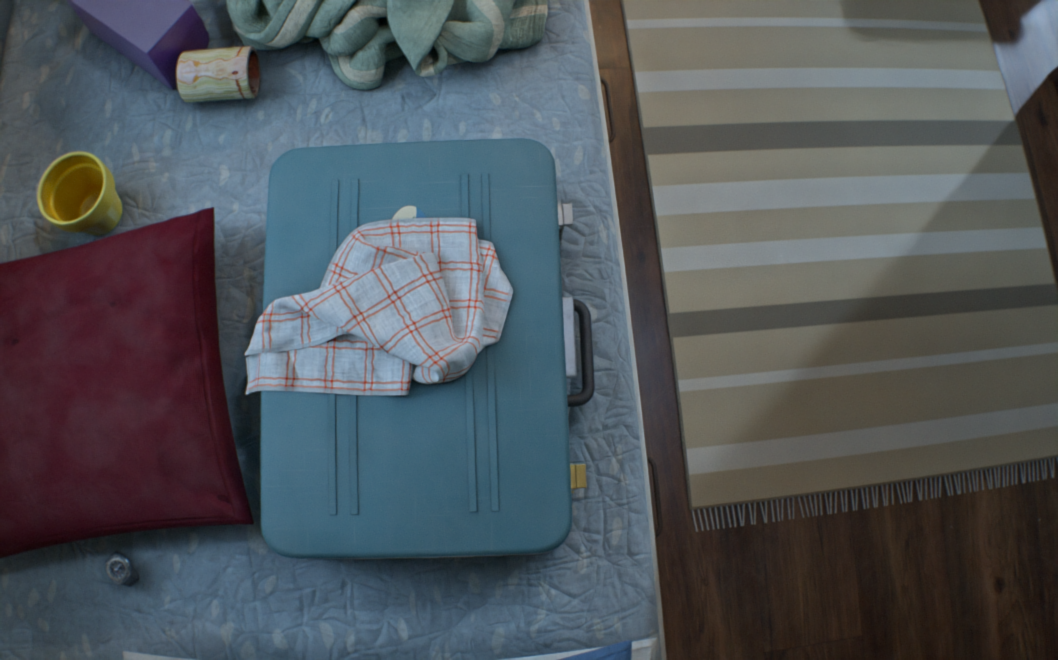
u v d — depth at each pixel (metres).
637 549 1.035
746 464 1.580
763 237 1.670
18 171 1.114
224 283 1.088
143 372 0.954
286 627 1.003
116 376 0.946
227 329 1.075
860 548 1.558
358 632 1.005
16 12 1.170
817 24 1.777
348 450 0.895
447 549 0.877
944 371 1.625
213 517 0.958
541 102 1.149
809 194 1.692
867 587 1.543
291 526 0.878
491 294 0.927
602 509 1.042
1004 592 1.543
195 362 0.983
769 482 1.574
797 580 1.544
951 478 1.588
